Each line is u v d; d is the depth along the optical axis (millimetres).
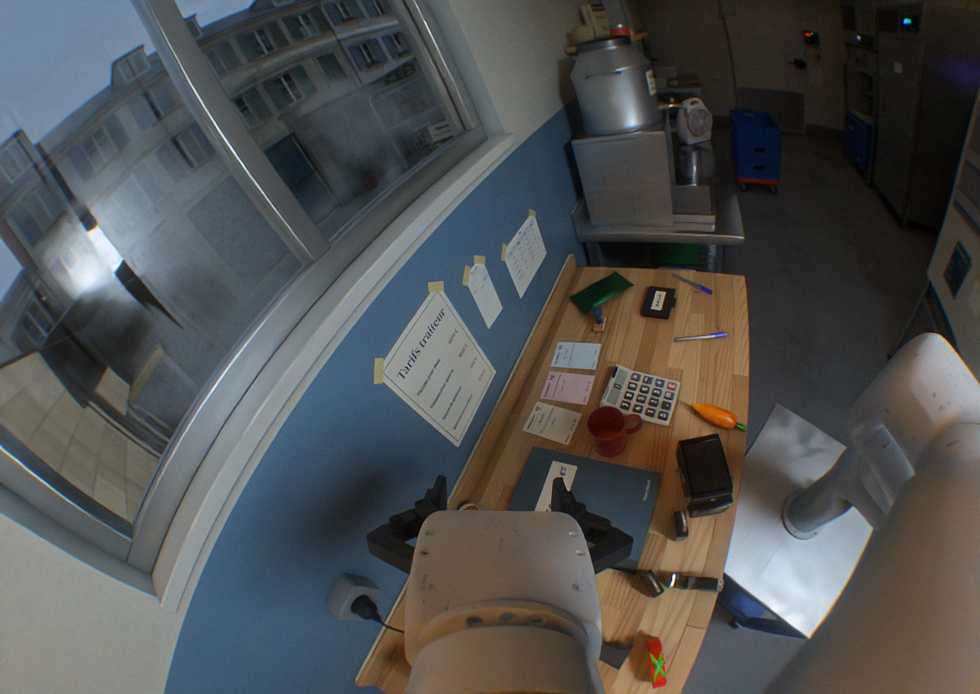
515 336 886
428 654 89
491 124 706
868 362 1142
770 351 1465
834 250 1628
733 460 593
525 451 797
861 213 1685
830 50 1531
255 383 379
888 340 1122
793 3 1336
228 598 298
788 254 1781
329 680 431
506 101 697
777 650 678
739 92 2866
